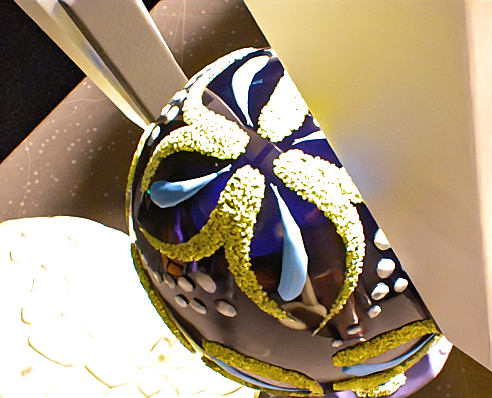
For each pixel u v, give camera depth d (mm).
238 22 395
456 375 337
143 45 135
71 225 292
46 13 124
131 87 137
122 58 133
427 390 337
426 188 76
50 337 256
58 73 1458
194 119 113
